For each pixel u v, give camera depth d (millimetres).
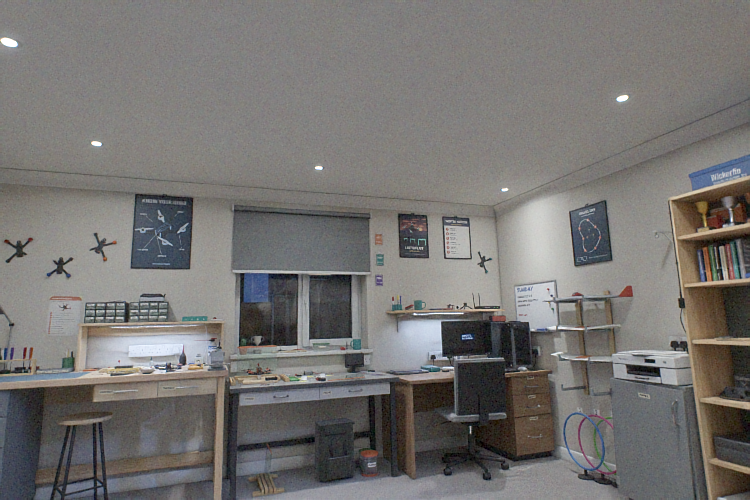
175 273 3707
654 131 2953
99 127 2703
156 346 3547
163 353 3556
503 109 2592
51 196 3491
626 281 3337
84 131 2753
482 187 4120
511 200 4555
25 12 1708
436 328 4441
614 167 3461
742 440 2372
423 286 4467
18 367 3185
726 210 2645
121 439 3390
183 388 2955
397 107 2538
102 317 3336
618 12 1786
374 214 4411
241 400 3195
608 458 3431
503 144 3114
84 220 3542
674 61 2141
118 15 1737
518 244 4522
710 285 2517
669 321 3016
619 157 3374
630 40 1970
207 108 2498
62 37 1860
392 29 1858
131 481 3357
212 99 2400
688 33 1930
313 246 4129
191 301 3714
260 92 2339
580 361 3721
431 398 4238
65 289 3423
